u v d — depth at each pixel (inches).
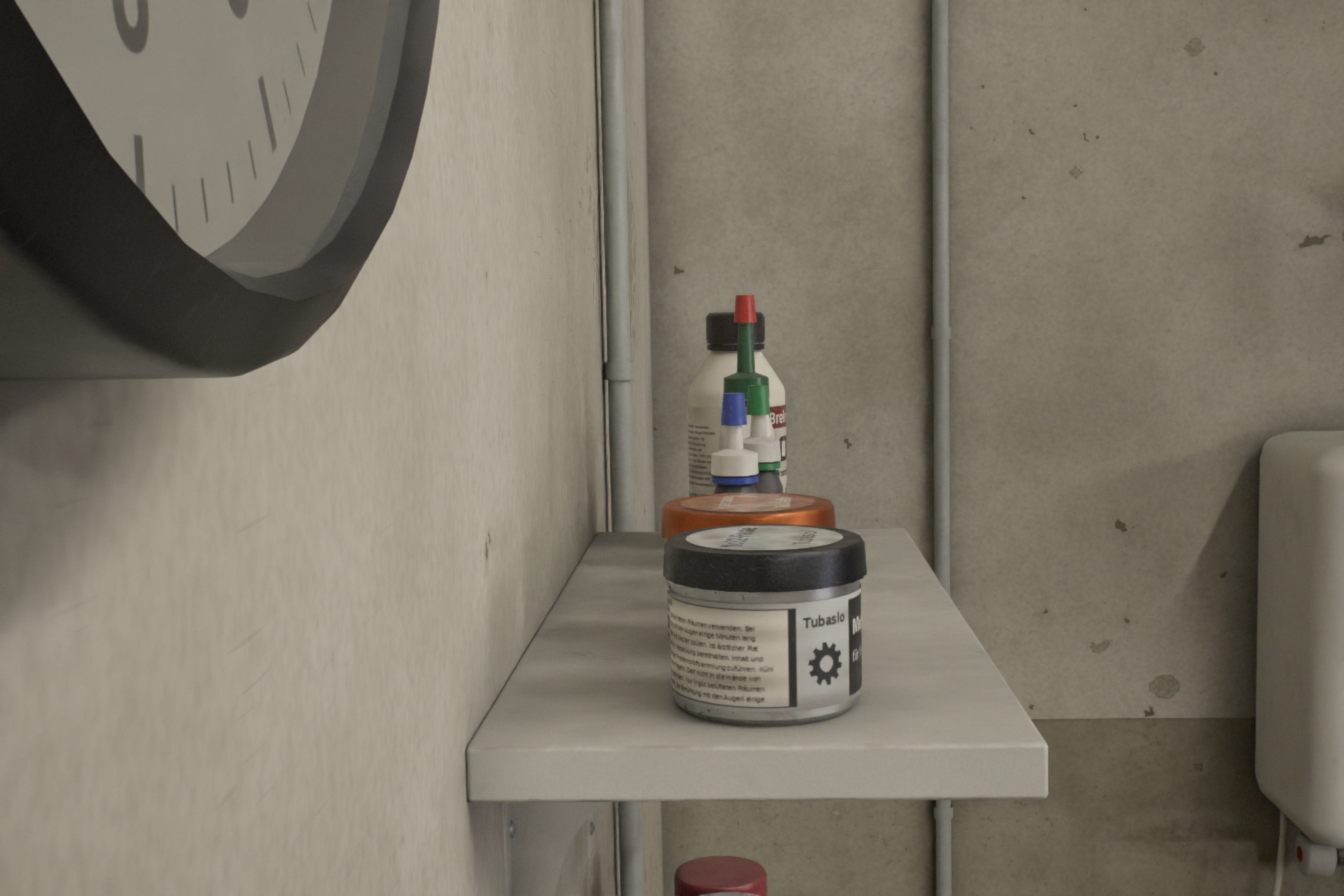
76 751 9.08
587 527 37.76
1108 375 63.46
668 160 63.40
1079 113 62.51
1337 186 62.35
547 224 31.05
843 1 62.49
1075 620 64.49
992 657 64.79
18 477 8.41
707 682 22.08
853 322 63.71
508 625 25.25
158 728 10.33
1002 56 62.43
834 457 64.27
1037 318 63.37
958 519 64.30
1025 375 63.61
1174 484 63.78
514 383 26.32
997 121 62.68
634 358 54.38
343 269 8.28
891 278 63.47
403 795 17.51
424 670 18.73
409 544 18.02
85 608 9.23
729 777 21.12
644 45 62.75
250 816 12.19
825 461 64.31
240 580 12.04
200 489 11.19
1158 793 65.09
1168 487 63.80
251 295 6.64
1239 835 65.11
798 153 63.14
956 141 62.83
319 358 14.35
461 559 21.24
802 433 64.24
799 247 63.51
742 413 29.48
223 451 11.69
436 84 20.04
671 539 23.05
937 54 61.83
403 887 17.44
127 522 9.87
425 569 18.88
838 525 64.54
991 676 24.49
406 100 10.18
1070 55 62.31
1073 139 62.62
